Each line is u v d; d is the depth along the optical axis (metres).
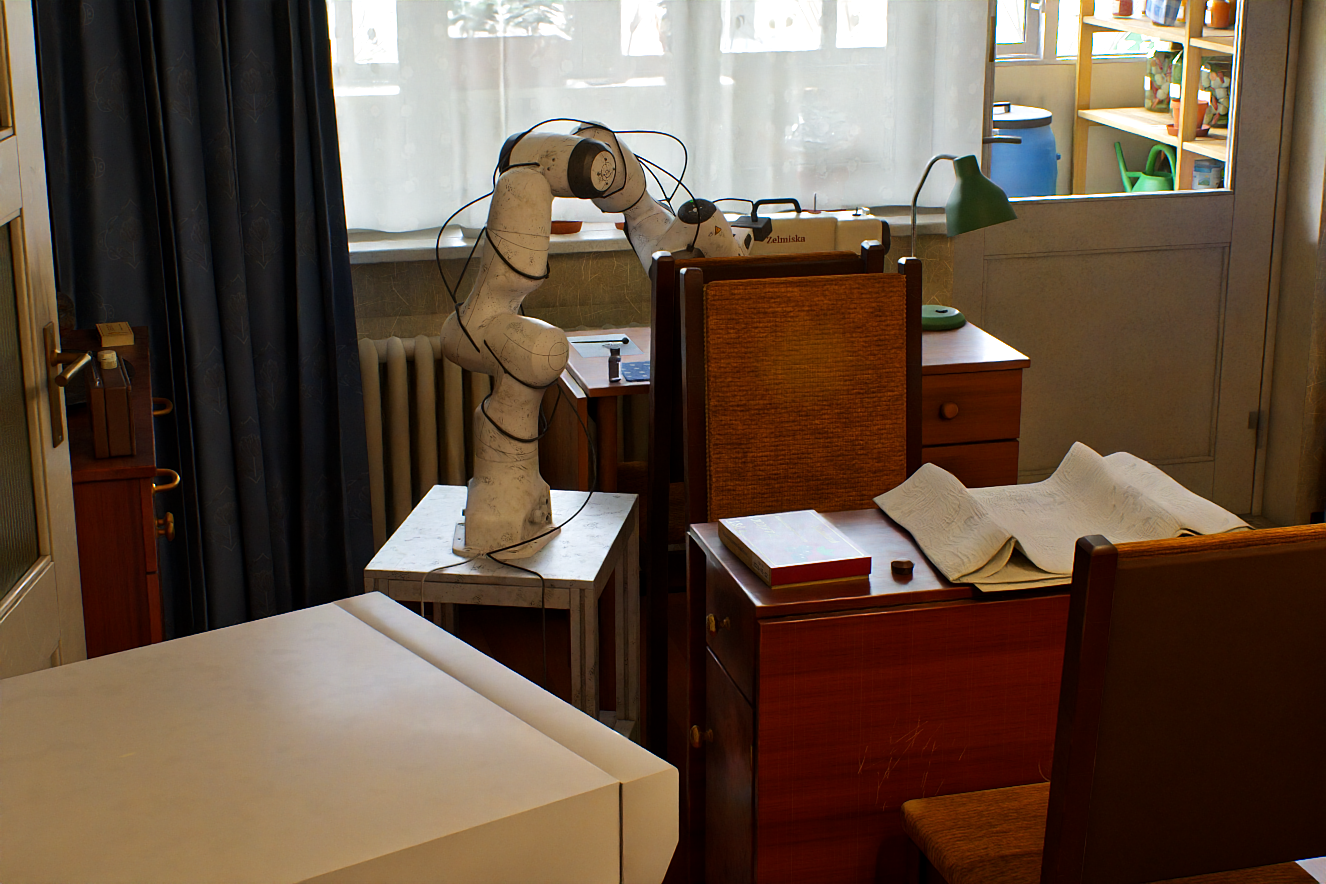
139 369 3.905
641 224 3.979
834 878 2.993
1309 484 5.407
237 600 4.508
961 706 2.966
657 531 4.007
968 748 2.987
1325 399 5.350
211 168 4.274
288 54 4.303
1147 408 5.441
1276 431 5.483
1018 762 3.014
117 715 2.217
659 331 3.856
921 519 3.155
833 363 3.734
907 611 2.904
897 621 2.905
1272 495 5.525
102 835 1.956
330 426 4.504
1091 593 2.304
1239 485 5.554
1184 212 5.298
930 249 4.978
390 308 4.704
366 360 4.552
